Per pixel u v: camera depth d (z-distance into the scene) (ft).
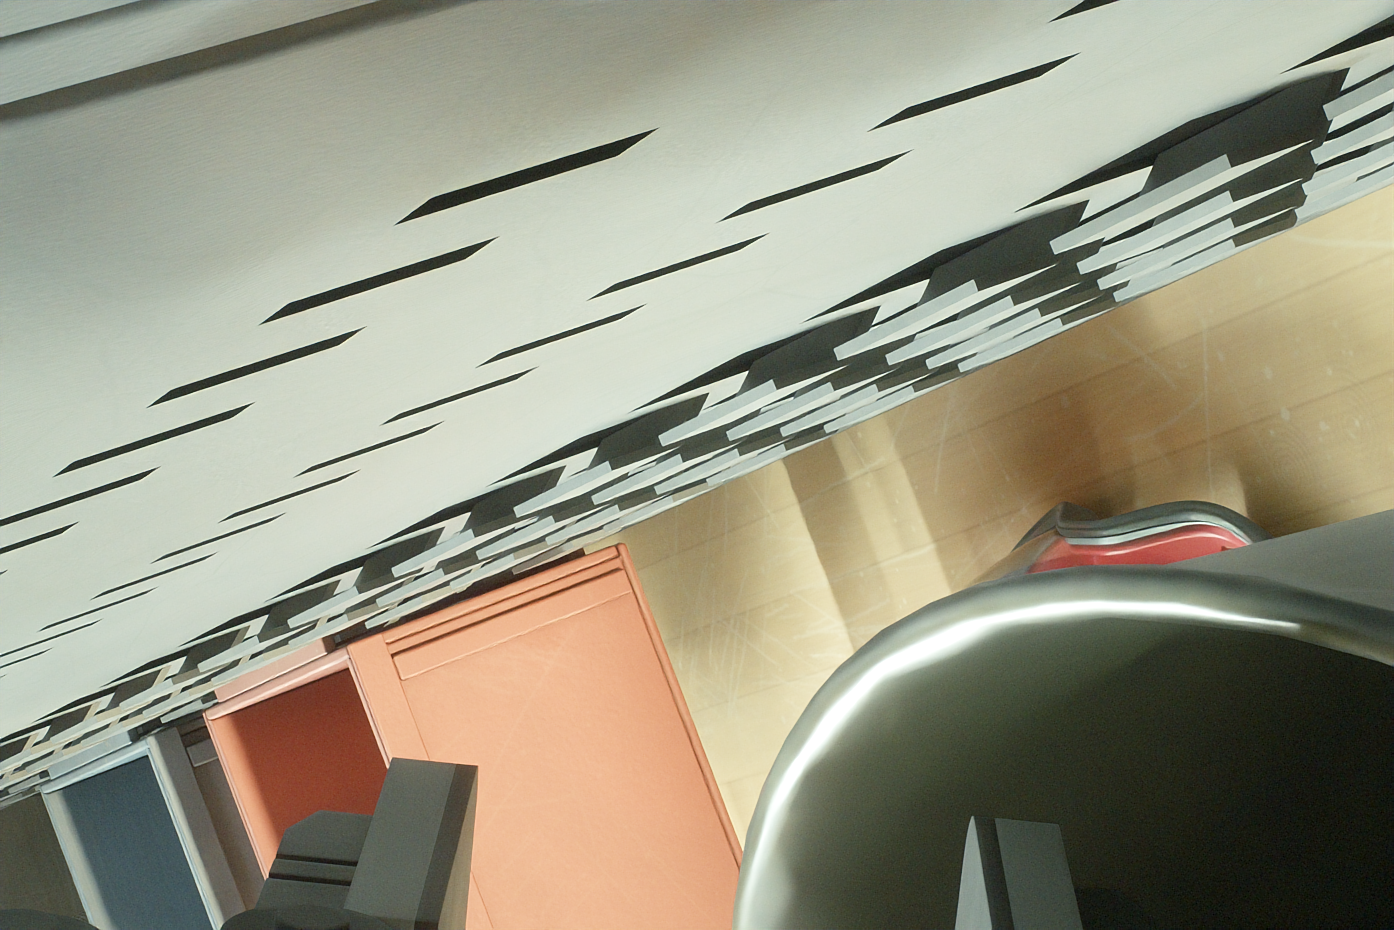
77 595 1.412
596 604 2.722
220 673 2.667
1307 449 2.390
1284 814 1.154
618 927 2.685
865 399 1.939
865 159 0.924
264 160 0.579
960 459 2.759
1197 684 1.075
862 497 2.901
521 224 0.787
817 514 2.972
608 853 2.693
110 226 0.585
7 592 1.262
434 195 0.691
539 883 2.665
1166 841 1.137
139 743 3.104
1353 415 2.338
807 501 2.979
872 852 1.077
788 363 1.576
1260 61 1.074
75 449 0.893
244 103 0.518
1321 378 2.355
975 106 0.899
